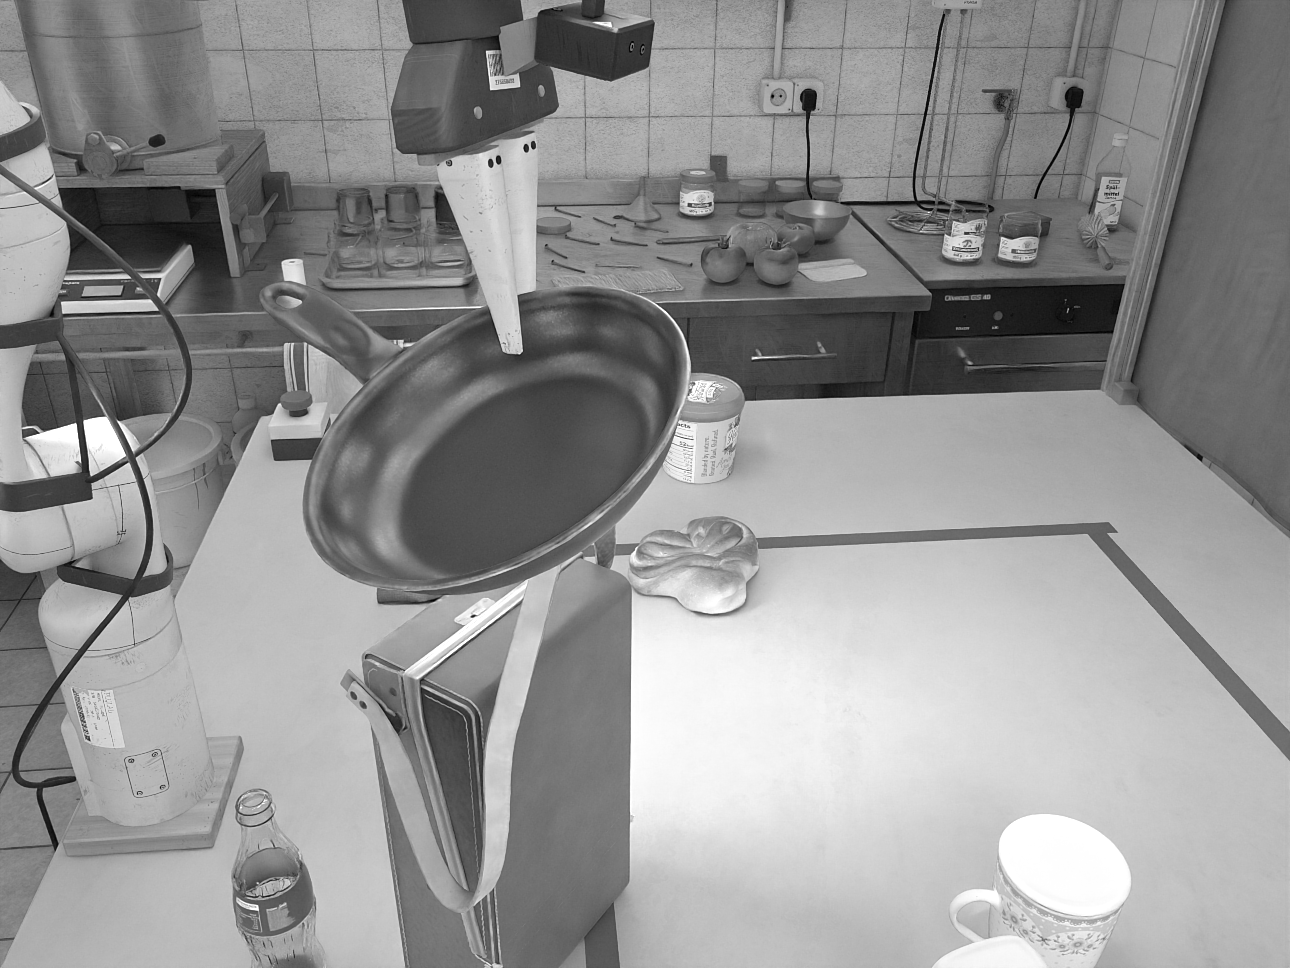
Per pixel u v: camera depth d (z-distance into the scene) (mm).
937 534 1319
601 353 585
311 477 551
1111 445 1532
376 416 591
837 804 935
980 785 956
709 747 994
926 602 1196
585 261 2251
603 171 2615
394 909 835
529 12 2427
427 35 517
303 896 729
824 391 2969
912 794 946
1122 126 2560
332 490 554
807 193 2674
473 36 514
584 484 528
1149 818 925
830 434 1552
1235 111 1405
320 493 545
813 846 894
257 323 1981
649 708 1039
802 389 2885
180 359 2723
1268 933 826
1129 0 2508
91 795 880
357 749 986
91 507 748
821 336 2141
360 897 845
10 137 627
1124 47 2537
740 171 2652
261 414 2667
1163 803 940
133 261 2028
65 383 2719
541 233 2421
